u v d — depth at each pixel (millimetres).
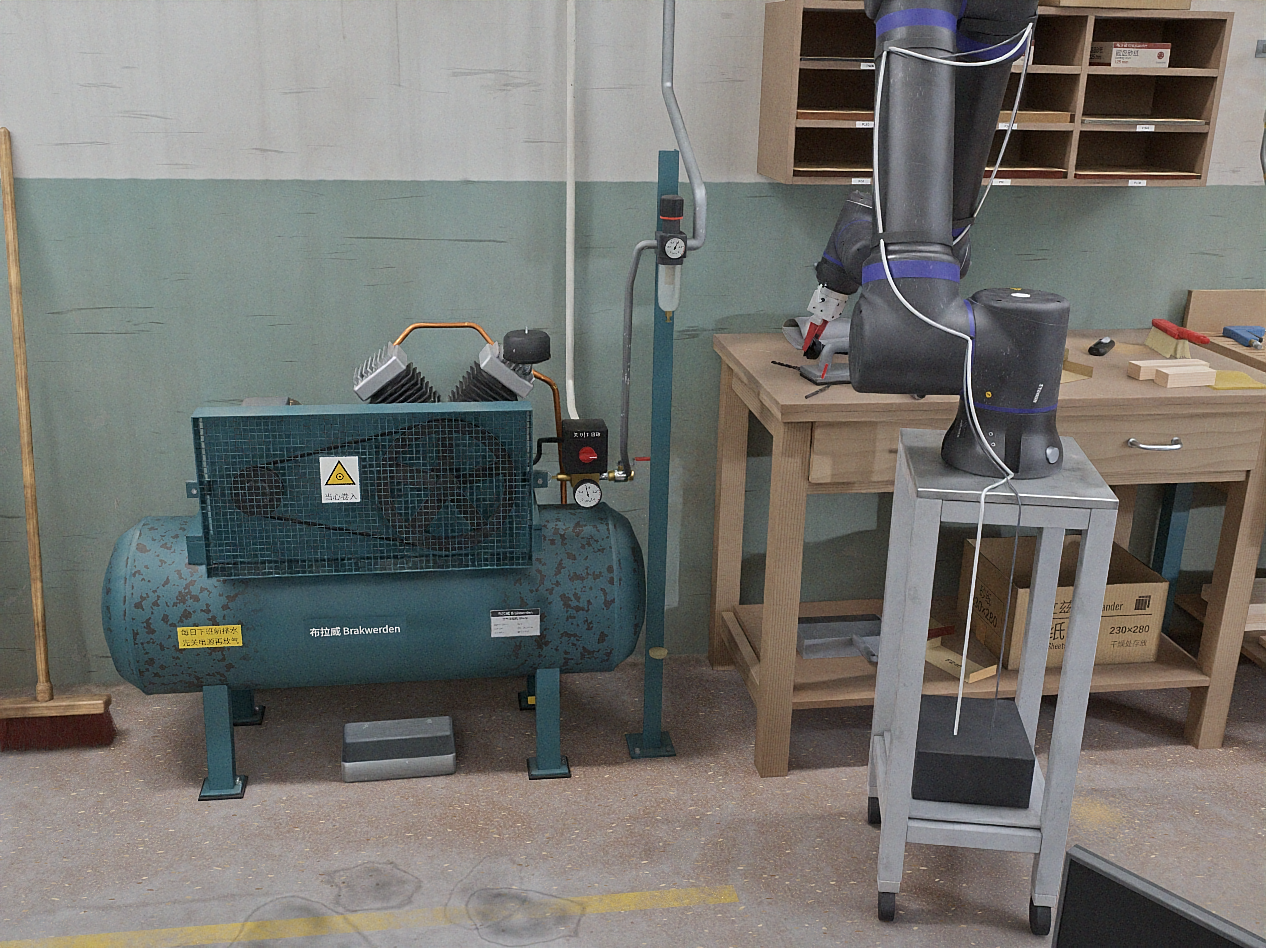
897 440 2497
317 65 2658
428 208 2787
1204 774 2778
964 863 2455
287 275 2789
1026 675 2419
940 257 2021
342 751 2700
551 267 2869
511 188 2799
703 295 2943
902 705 2134
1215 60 2702
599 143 2795
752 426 3067
